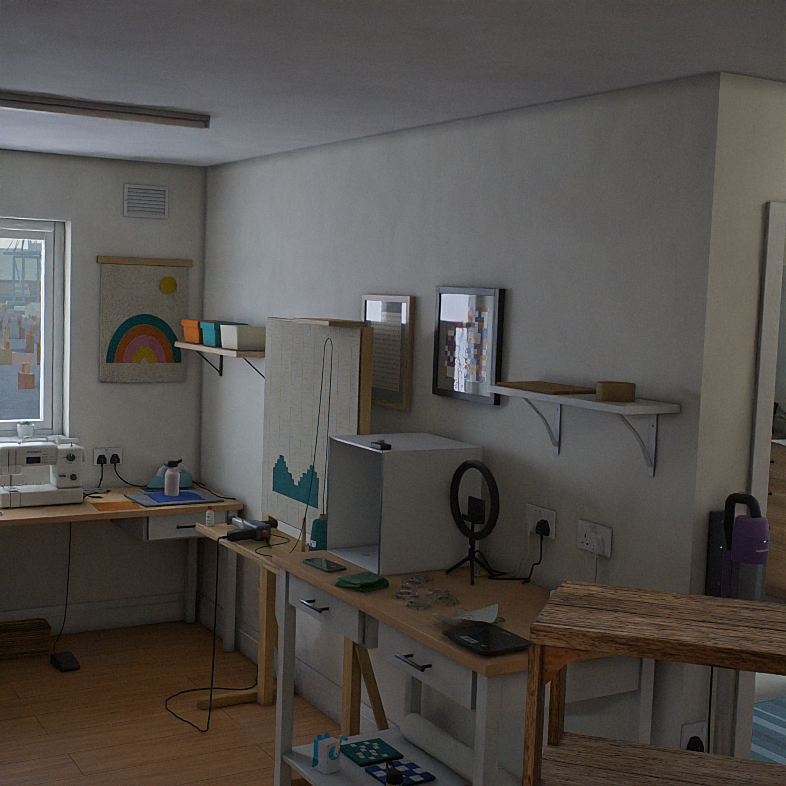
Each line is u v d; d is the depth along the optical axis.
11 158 5.597
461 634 3.060
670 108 3.168
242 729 4.763
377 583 3.592
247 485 5.689
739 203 3.089
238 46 2.910
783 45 2.672
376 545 4.139
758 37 2.599
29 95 3.843
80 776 4.262
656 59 2.883
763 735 4.887
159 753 4.494
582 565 3.516
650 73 3.069
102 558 6.017
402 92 3.514
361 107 3.843
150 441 6.085
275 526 4.787
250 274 5.619
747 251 3.122
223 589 5.976
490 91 3.440
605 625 2.416
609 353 3.397
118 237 5.895
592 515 3.473
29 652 5.556
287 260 5.260
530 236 3.712
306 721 4.875
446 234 4.132
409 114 3.961
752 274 3.139
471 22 2.554
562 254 3.576
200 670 5.461
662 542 3.220
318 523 4.275
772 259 3.152
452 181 4.093
